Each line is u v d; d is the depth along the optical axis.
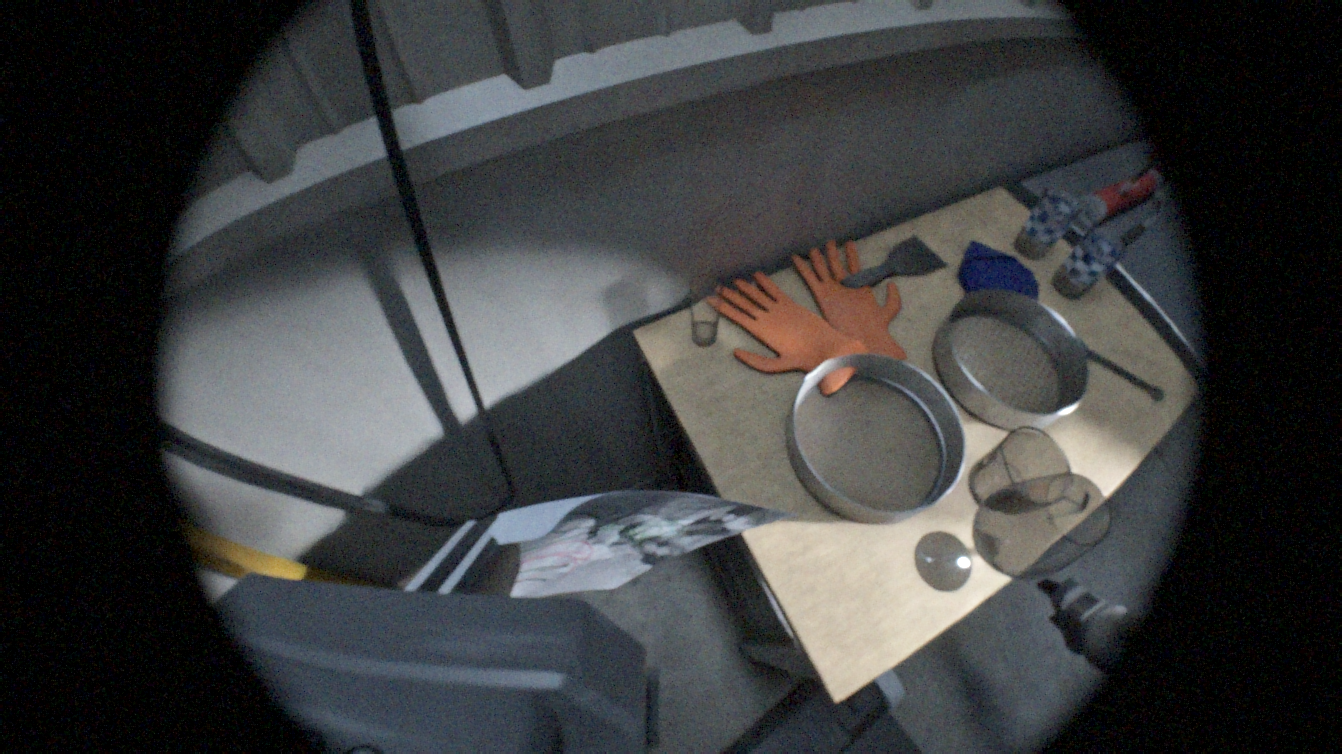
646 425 1.009
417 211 0.360
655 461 1.215
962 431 0.520
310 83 0.294
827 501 0.517
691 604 1.244
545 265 0.531
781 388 0.618
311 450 0.581
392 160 0.321
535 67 0.358
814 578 0.493
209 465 0.502
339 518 0.740
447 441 0.715
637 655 0.103
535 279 0.541
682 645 1.190
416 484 0.771
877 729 0.936
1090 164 0.913
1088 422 0.578
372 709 0.072
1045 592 0.610
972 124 0.680
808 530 0.520
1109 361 0.622
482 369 0.622
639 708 0.090
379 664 0.081
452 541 0.148
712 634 1.203
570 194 0.472
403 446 0.672
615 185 0.489
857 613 0.472
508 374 0.656
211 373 0.415
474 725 0.072
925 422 0.575
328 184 0.338
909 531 0.516
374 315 0.472
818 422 0.590
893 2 0.457
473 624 0.094
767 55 0.429
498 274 0.510
